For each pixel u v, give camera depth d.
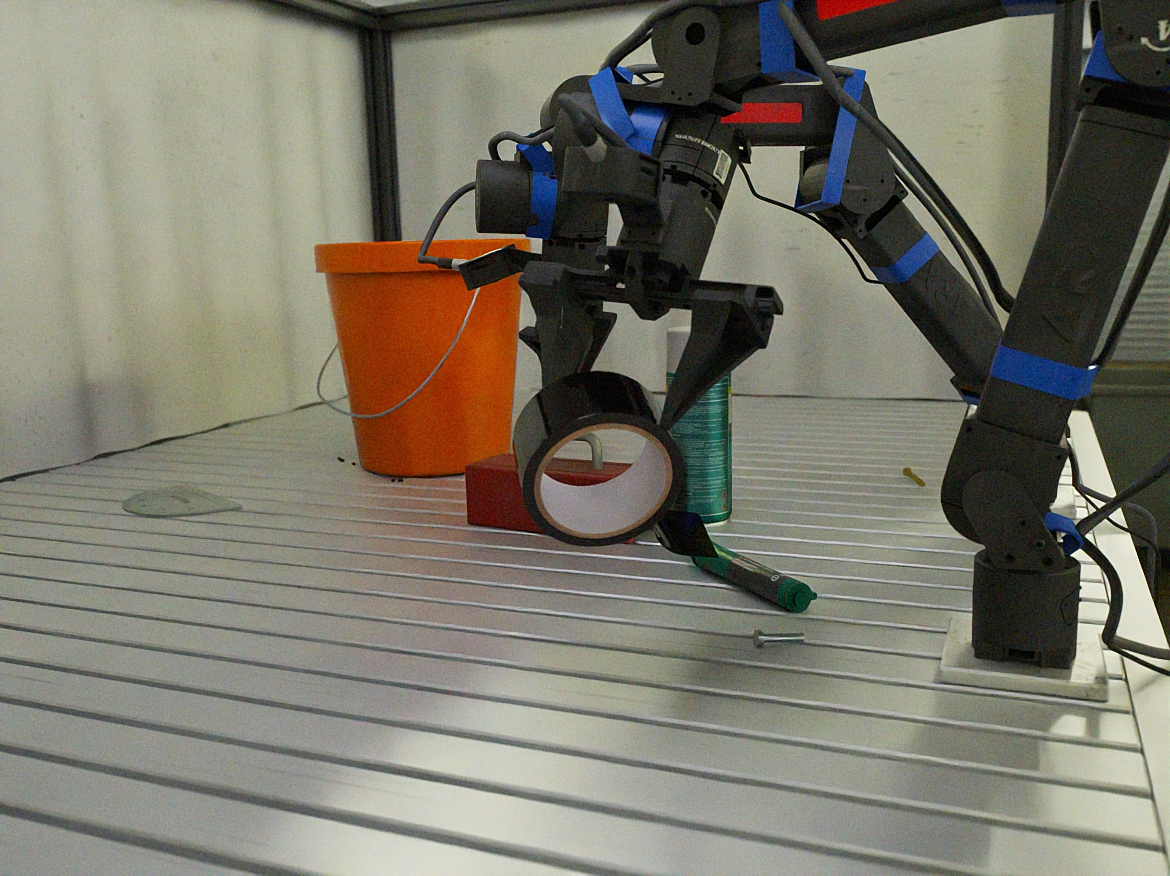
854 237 0.967
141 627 0.783
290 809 0.531
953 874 0.460
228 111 1.677
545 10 1.841
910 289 0.976
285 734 0.603
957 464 0.633
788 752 0.565
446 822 0.506
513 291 1.276
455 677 0.676
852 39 0.623
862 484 1.177
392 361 1.226
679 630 0.756
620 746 0.577
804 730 0.590
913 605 0.789
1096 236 0.590
